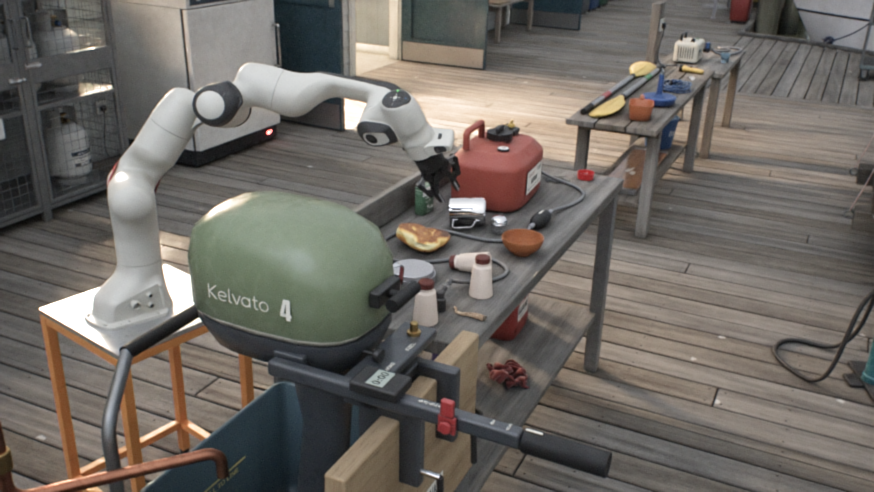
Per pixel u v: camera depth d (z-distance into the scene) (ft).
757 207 17.104
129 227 7.070
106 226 15.073
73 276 13.190
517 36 35.632
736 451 9.629
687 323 12.418
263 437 6.375
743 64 31.160
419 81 26.987
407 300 4.724
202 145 17.961
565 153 20.189
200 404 10.127
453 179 7.432
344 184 17.598
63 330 7.346
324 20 20.397
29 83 14.333
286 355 4.720
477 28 28.423
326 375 4.556
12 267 13.415
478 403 8.769
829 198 17.752
